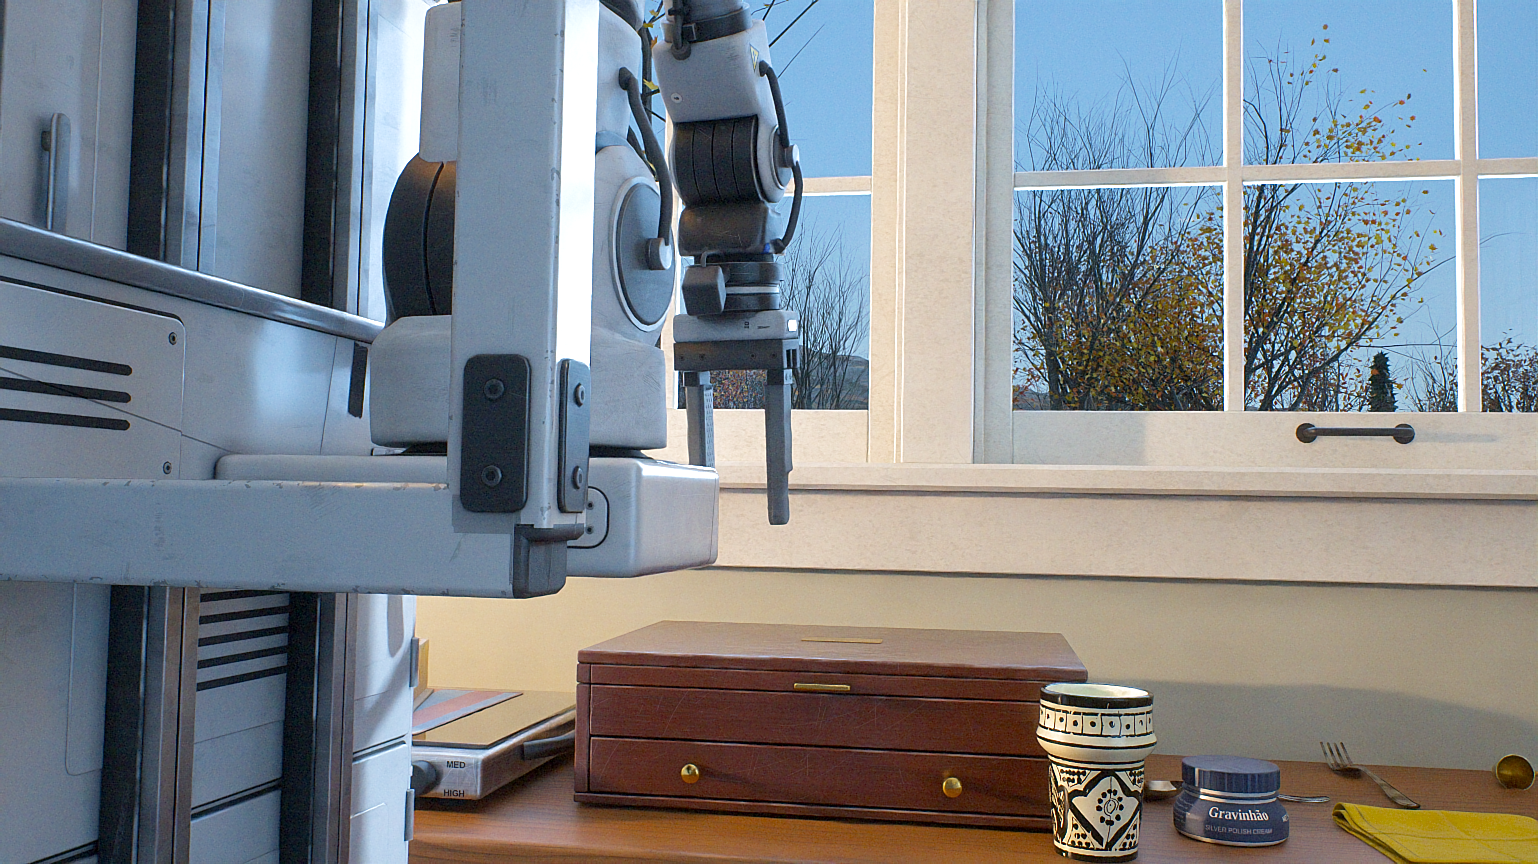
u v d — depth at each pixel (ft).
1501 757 4.156
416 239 1.935
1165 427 4.587
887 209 4.809
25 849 1.762
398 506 1.200
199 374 1.857
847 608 4.557
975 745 3.228
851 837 3.128
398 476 1.817
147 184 1.940
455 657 4.804
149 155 1.943
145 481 1.265
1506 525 4.143
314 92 2.408
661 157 2.009
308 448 2.127
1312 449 4.495
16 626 1.746
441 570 1.187
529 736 3.610
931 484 4.384
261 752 2.284
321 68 2.408
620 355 1.902
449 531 1.187
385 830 2.699
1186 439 4.572
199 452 1.858
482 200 1.200
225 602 2.177
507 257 1.191
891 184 4.812
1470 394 4.438
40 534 1.284
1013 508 4.421
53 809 1.811
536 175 1.189
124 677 1.898
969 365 4.493
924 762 3.245
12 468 1.513
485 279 1.194
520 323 1.184
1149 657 4.366
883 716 3.268
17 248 1.519
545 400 1.175
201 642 2.115
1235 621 4.324
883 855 2.971
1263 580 4.316
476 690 4.323
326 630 2.345
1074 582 4.425
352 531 1.209
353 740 2.583
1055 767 3.000
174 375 1.790
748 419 4.857
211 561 1.240
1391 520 4.205
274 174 2.308
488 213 1.198
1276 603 4.305
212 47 1.995
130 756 1.888
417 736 3.465
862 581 4.553
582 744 3.389
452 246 1.916
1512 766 3.898
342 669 2.365
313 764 2.329
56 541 1.280
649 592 4.688
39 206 1.782
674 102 2.829
